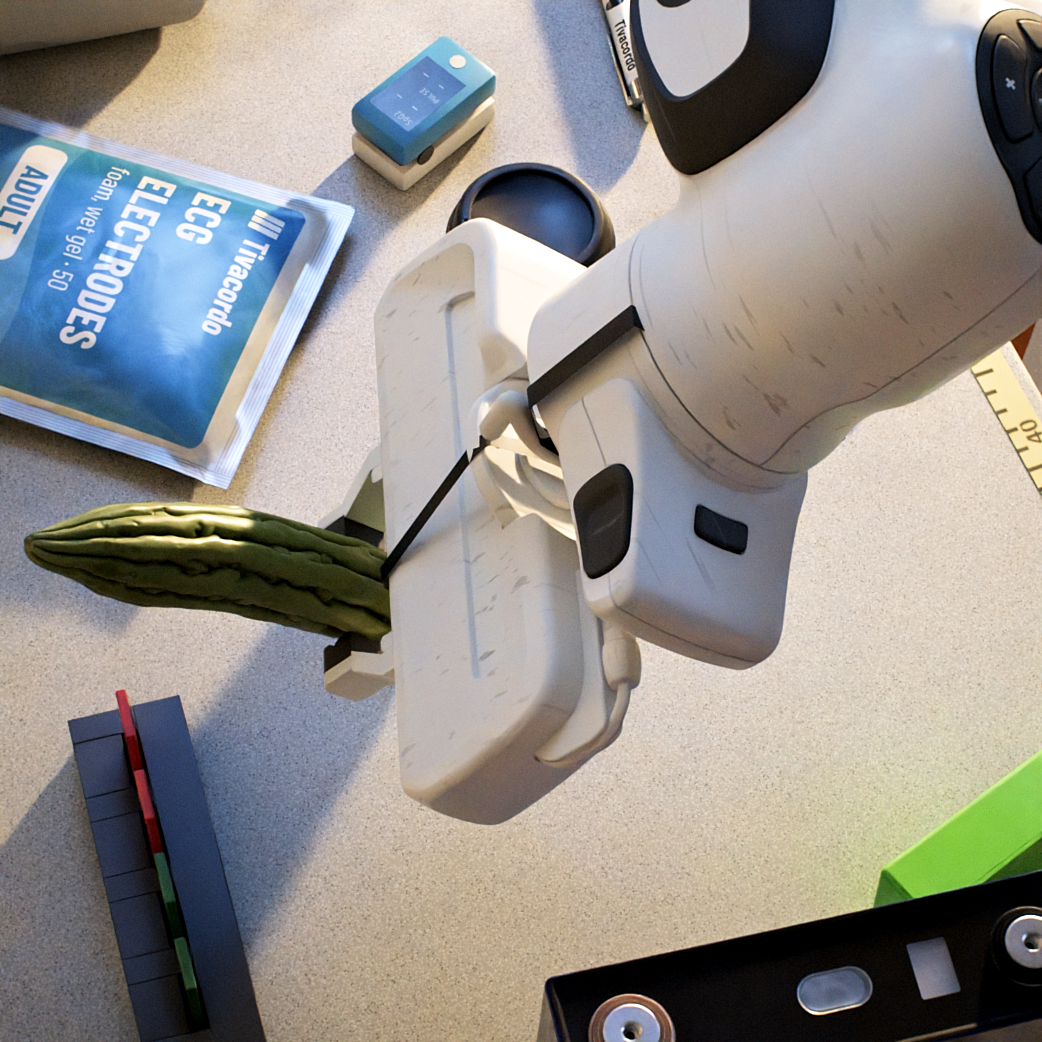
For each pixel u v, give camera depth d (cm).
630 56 117.8
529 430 78.9
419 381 87.8
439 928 98.2
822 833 100.8
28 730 101.5
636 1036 79.3
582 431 76.9
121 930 94.9
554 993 79.7
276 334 109.6
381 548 91.0
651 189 115.7
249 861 99.2
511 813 82.0
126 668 103.0
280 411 109.2
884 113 70.6
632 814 100.9
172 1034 93.0
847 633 105.1
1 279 109.2
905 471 109.0
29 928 97.5
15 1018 95.7
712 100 74.6
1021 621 105.7
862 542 107.3
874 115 70.9
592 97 118.1
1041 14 80.9
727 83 74.2
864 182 70.6
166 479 107.4
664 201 115.4
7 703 102.0
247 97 117.3
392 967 97.4
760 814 101.1
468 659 81.0
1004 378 111.5
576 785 101.4
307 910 98.4
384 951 97.7
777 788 101.6
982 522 108.0
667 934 98.5
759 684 103.9
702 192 76.0
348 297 112.2
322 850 99.6
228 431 107.2
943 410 110.6
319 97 117.5
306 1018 96.2
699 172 75.9
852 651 104.7
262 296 109.9
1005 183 69.0
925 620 105.6
